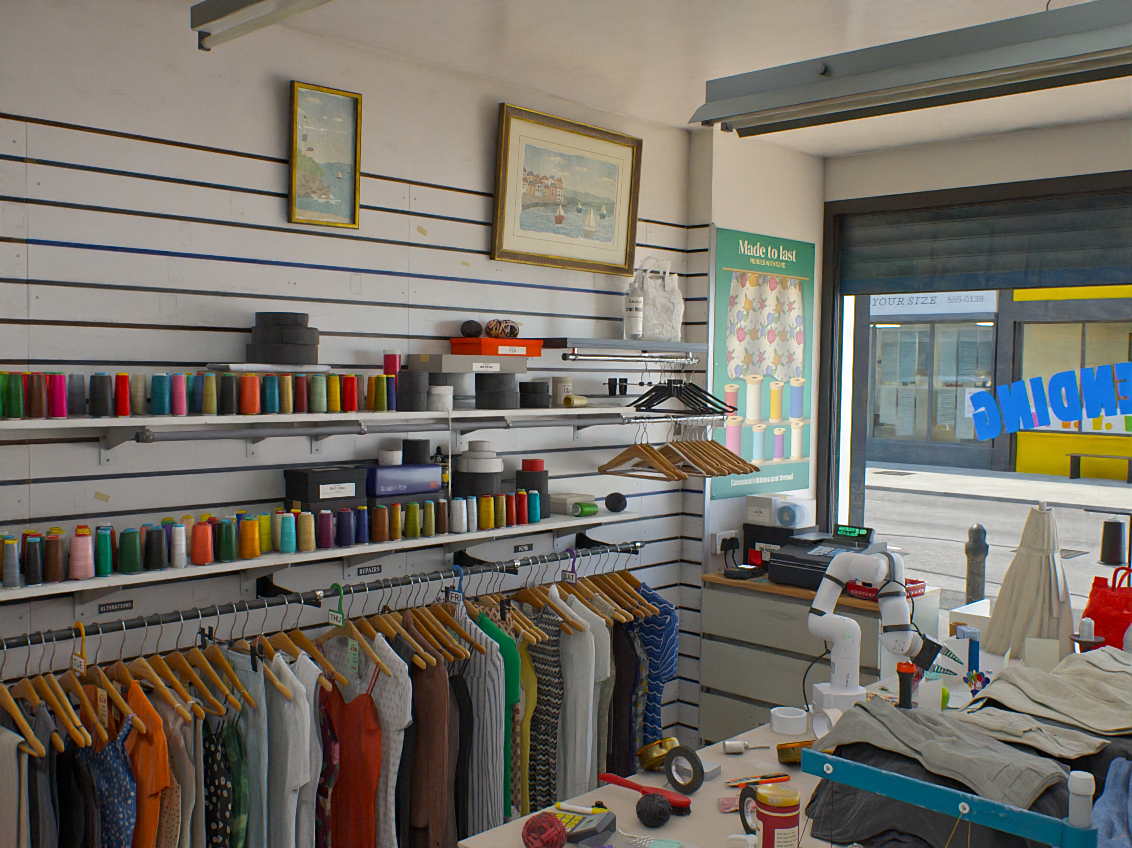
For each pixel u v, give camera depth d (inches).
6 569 102.47
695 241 184.58
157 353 120.92
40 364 112.19
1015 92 85.57
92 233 115.32
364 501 134.17
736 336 188.42
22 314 110.74
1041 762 93.16
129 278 118.32
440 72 146.92
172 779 106.34
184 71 121.65
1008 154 182.65
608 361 173.08
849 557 132.49
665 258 181.85
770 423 196.87
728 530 189.33
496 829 97.23
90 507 116.46
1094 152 173.47
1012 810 39.31
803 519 186.75
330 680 118.49
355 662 125.70
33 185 110.94
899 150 195.75
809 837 96.53
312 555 124.90
